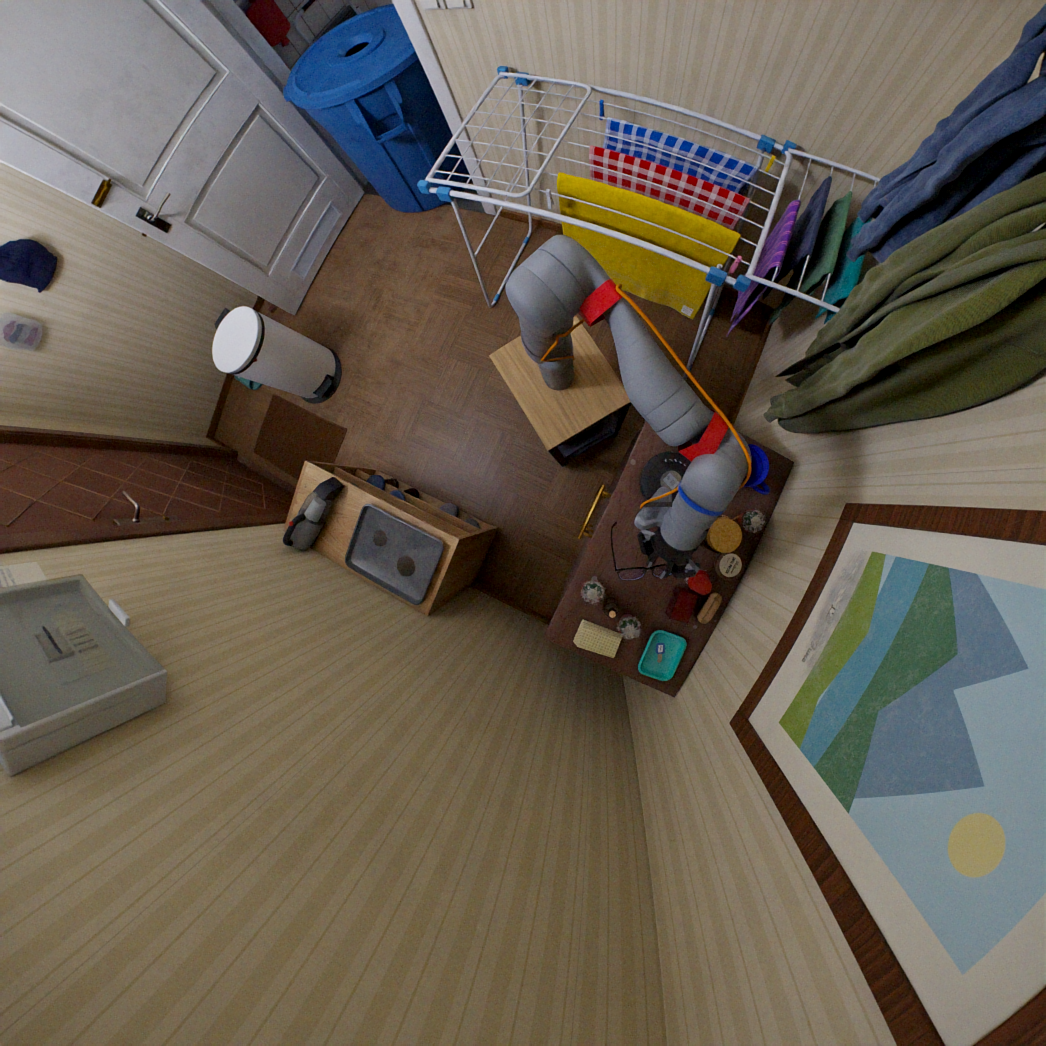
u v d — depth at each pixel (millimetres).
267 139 1130
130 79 530
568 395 1108
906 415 471
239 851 362
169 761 415
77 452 1064
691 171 829
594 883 550
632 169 802
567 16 571
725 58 544
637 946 438
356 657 923
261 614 879
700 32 502
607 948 426
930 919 155
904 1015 110
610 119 767
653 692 1138
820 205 667
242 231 1337
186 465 1568
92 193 684
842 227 650
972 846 162
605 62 688
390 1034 234
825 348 559
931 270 291
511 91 895
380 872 438
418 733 771
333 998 249
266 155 1181
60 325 971
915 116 414
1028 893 99
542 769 820
